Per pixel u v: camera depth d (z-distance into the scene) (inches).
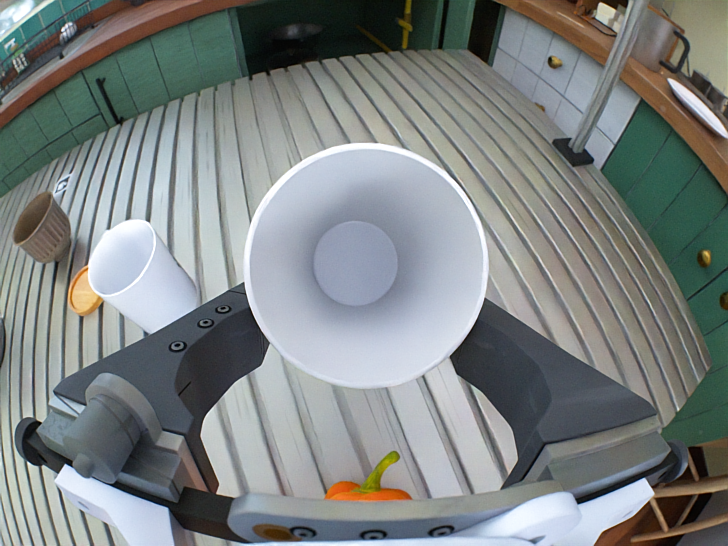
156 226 14.72
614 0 21.65
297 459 9.95
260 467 9.73
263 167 16.57
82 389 2.20
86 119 22.28
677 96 12.37
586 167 17.65
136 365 2.72
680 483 25.05
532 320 12.48
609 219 15.43
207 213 15.06
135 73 21.67
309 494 9.34
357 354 5.11
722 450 22.08
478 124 19.26
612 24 21.44
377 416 10.75
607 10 20.40
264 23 39.46
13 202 16.85
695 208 14.39
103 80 19.87
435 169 4.08
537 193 16.33
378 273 8.22
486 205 15.43
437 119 18.92
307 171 4.17
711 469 23.47
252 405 10.82
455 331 4.37
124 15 22.49
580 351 11.74
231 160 16.94
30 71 17.22
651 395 10.64
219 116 19.32
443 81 21.66
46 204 12.64
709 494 21.87
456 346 4.20
